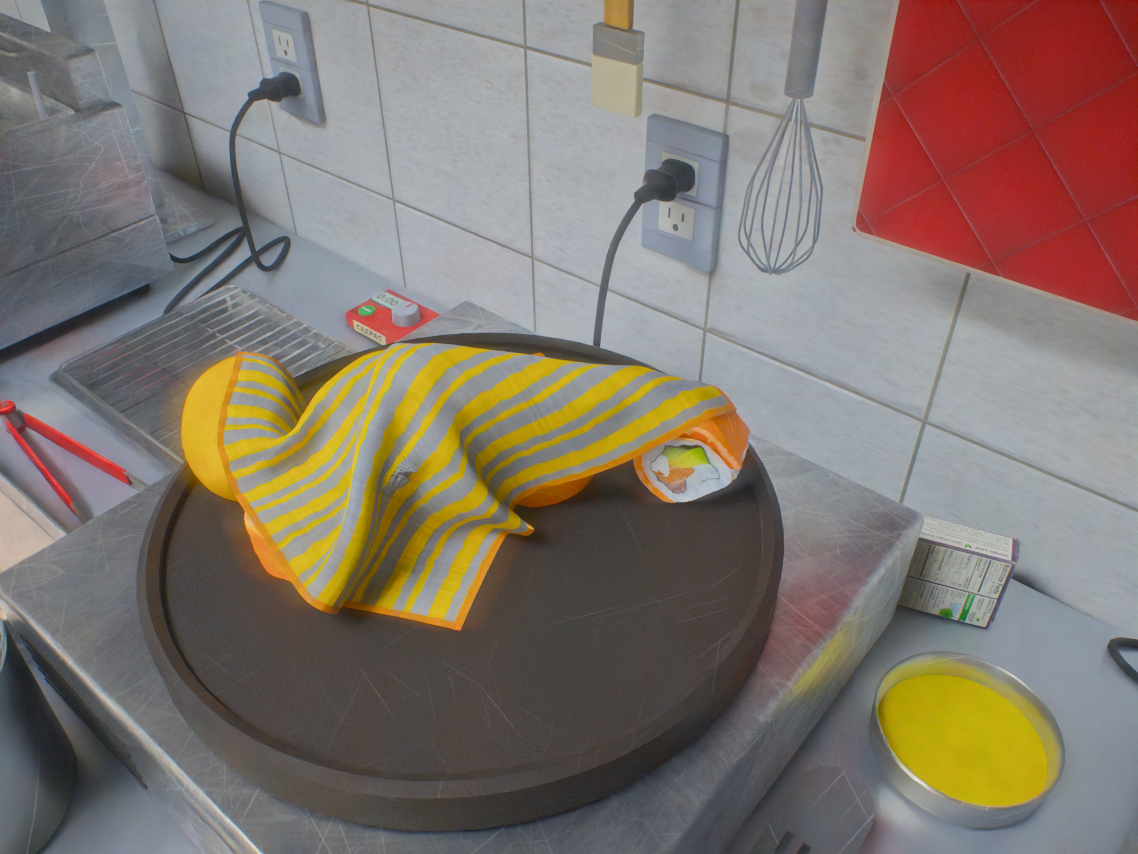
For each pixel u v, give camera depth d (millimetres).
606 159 808
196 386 588
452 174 948
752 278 770
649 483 583
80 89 938
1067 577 718
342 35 951
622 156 795
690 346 853
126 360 973
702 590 534
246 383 578
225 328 1017
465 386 511
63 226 960
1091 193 505
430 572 545
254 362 595
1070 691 661
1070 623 706
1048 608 717
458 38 850
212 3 1069
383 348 708
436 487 526
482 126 886
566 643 507
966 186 547
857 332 731
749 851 576
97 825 592
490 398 518
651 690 484
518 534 561
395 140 979
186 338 1003
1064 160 506
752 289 776
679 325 849
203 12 1090
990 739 623
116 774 619
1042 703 620
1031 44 488
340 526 517
